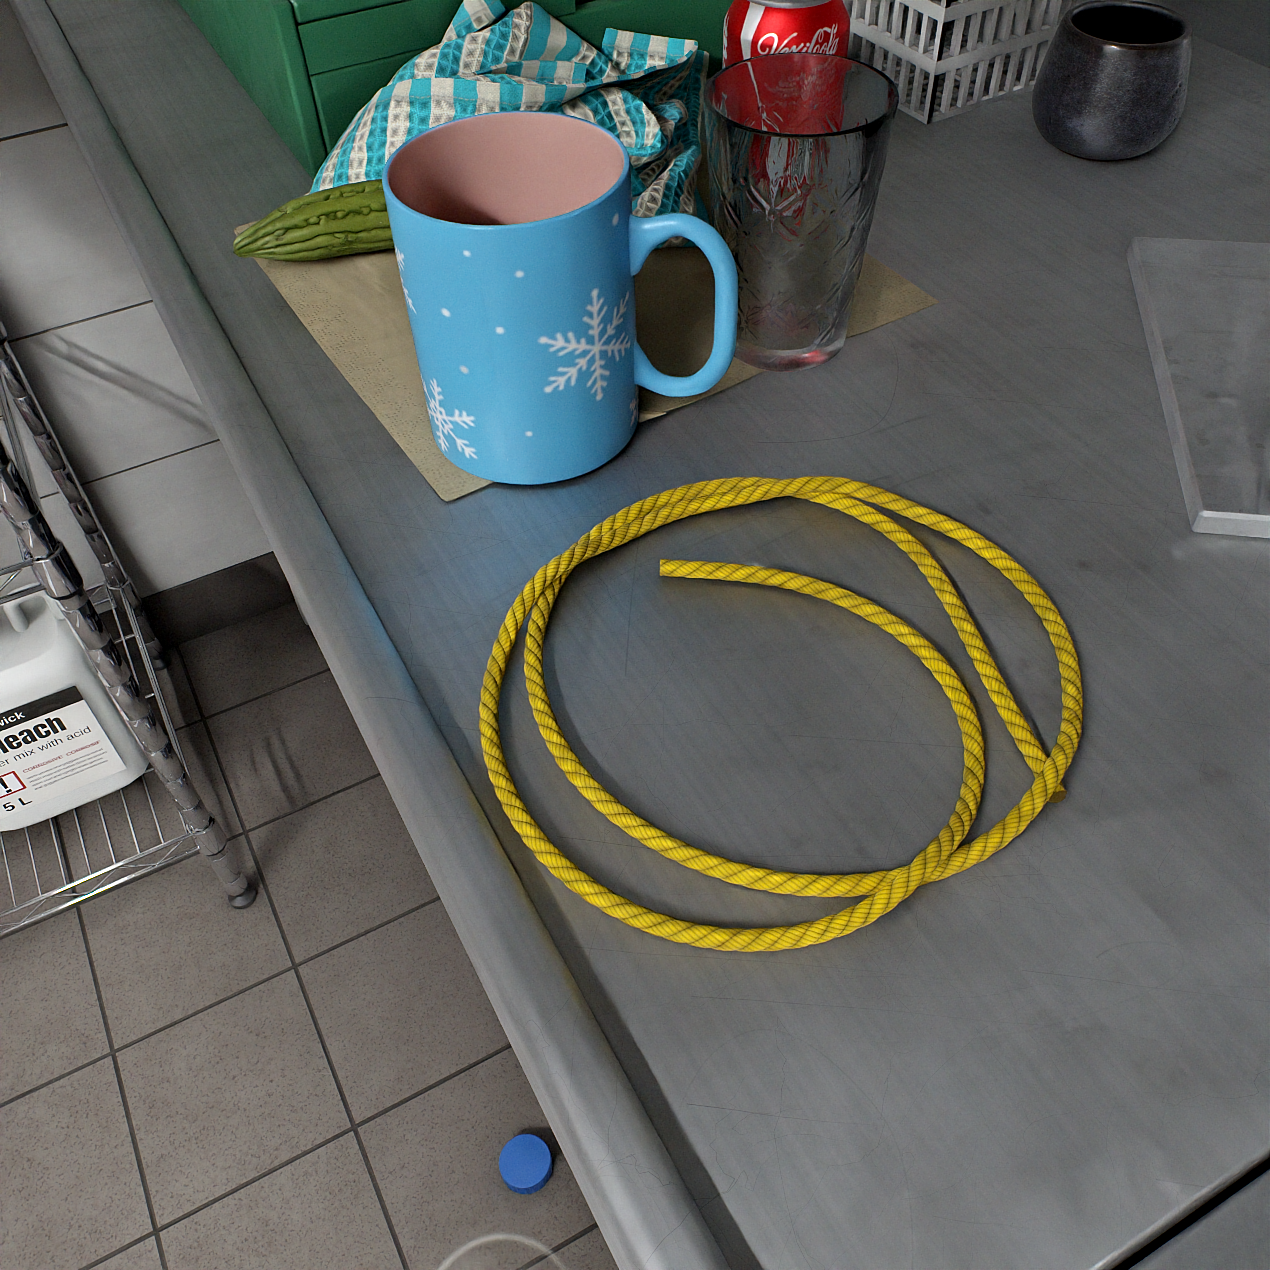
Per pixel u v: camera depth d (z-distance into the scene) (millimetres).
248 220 668
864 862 376
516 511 494
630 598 458
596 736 413
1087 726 410
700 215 639
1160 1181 309
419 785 387
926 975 350
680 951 357
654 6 723
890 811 389
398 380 558
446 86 607
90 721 1167
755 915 365
